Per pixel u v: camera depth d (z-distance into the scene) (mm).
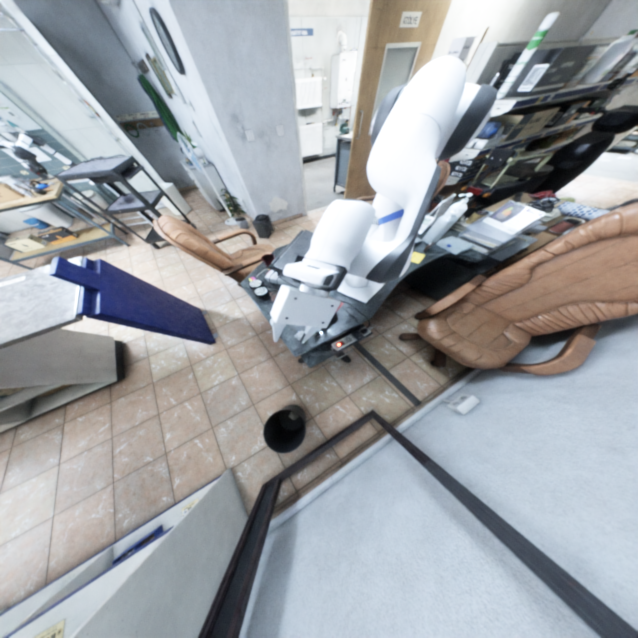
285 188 2291
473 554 395
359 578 463
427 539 465
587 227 666
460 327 1018
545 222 1071
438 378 1235
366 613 396
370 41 1503
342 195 3212
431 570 406
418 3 1450
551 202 1042
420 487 614
